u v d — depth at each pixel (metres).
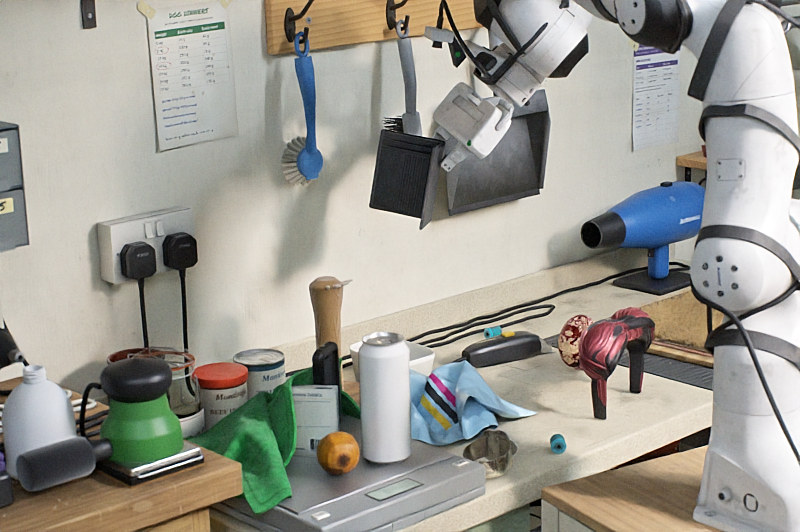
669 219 2.941
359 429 2.182
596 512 1.994
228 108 2.415
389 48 2.621
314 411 2.069
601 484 2.081
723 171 1.859
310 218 2.570
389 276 2.713
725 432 1.944
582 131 2.990
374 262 2.684
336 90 2.560
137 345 2.381
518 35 2.255
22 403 1.822
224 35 2.386
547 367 2.571
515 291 2.917
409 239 2.730
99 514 1.752
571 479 2.184
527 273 2.956
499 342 2.578
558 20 2.252
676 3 1.854
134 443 1.827
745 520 1.927
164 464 1.842
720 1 1.873
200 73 2.368
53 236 2.248
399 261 2.723
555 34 2.248
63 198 2.249
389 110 2.647
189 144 2.382
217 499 1.864
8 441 1.836
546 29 2.246
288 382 2.065
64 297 2.278
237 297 2.496
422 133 2.707
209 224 2.434
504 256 2.904
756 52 1.821
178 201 2.386
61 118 2.224
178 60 2.338
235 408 2.235
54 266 2.257
